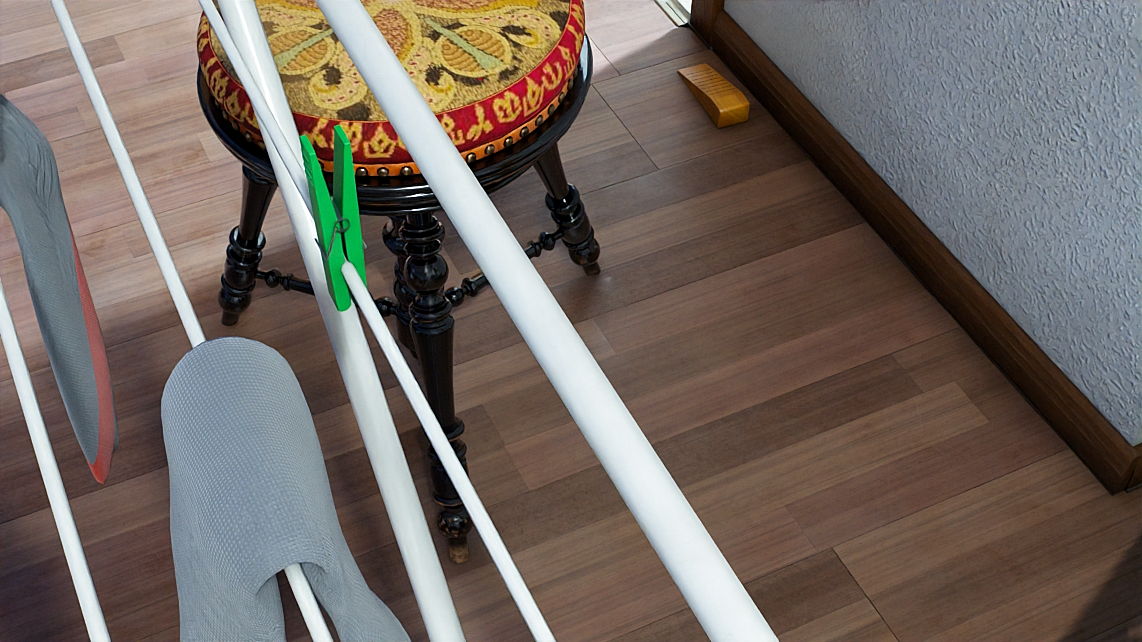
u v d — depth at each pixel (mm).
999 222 1579
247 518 414
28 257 627
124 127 1934
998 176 1555
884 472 1547
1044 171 1481
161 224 1809
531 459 1561
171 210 1826
